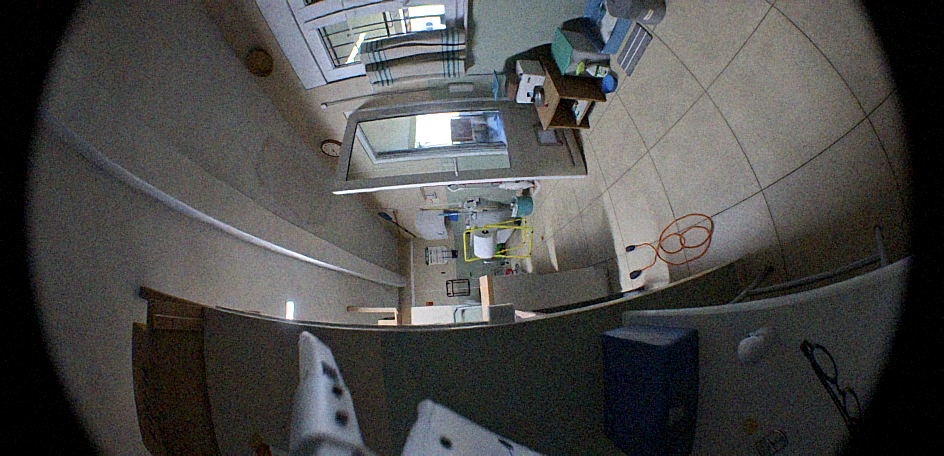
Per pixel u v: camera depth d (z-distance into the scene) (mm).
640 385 251
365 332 456
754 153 440
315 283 2208
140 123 346
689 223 804
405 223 4881
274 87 1419
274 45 1088
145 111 412
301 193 2105
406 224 4945
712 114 599
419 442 55
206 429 239
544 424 379
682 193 839
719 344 184
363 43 1255
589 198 1760
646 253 1118
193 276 782
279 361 405
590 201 1748
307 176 2221
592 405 391
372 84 1667
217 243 1018
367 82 1638
